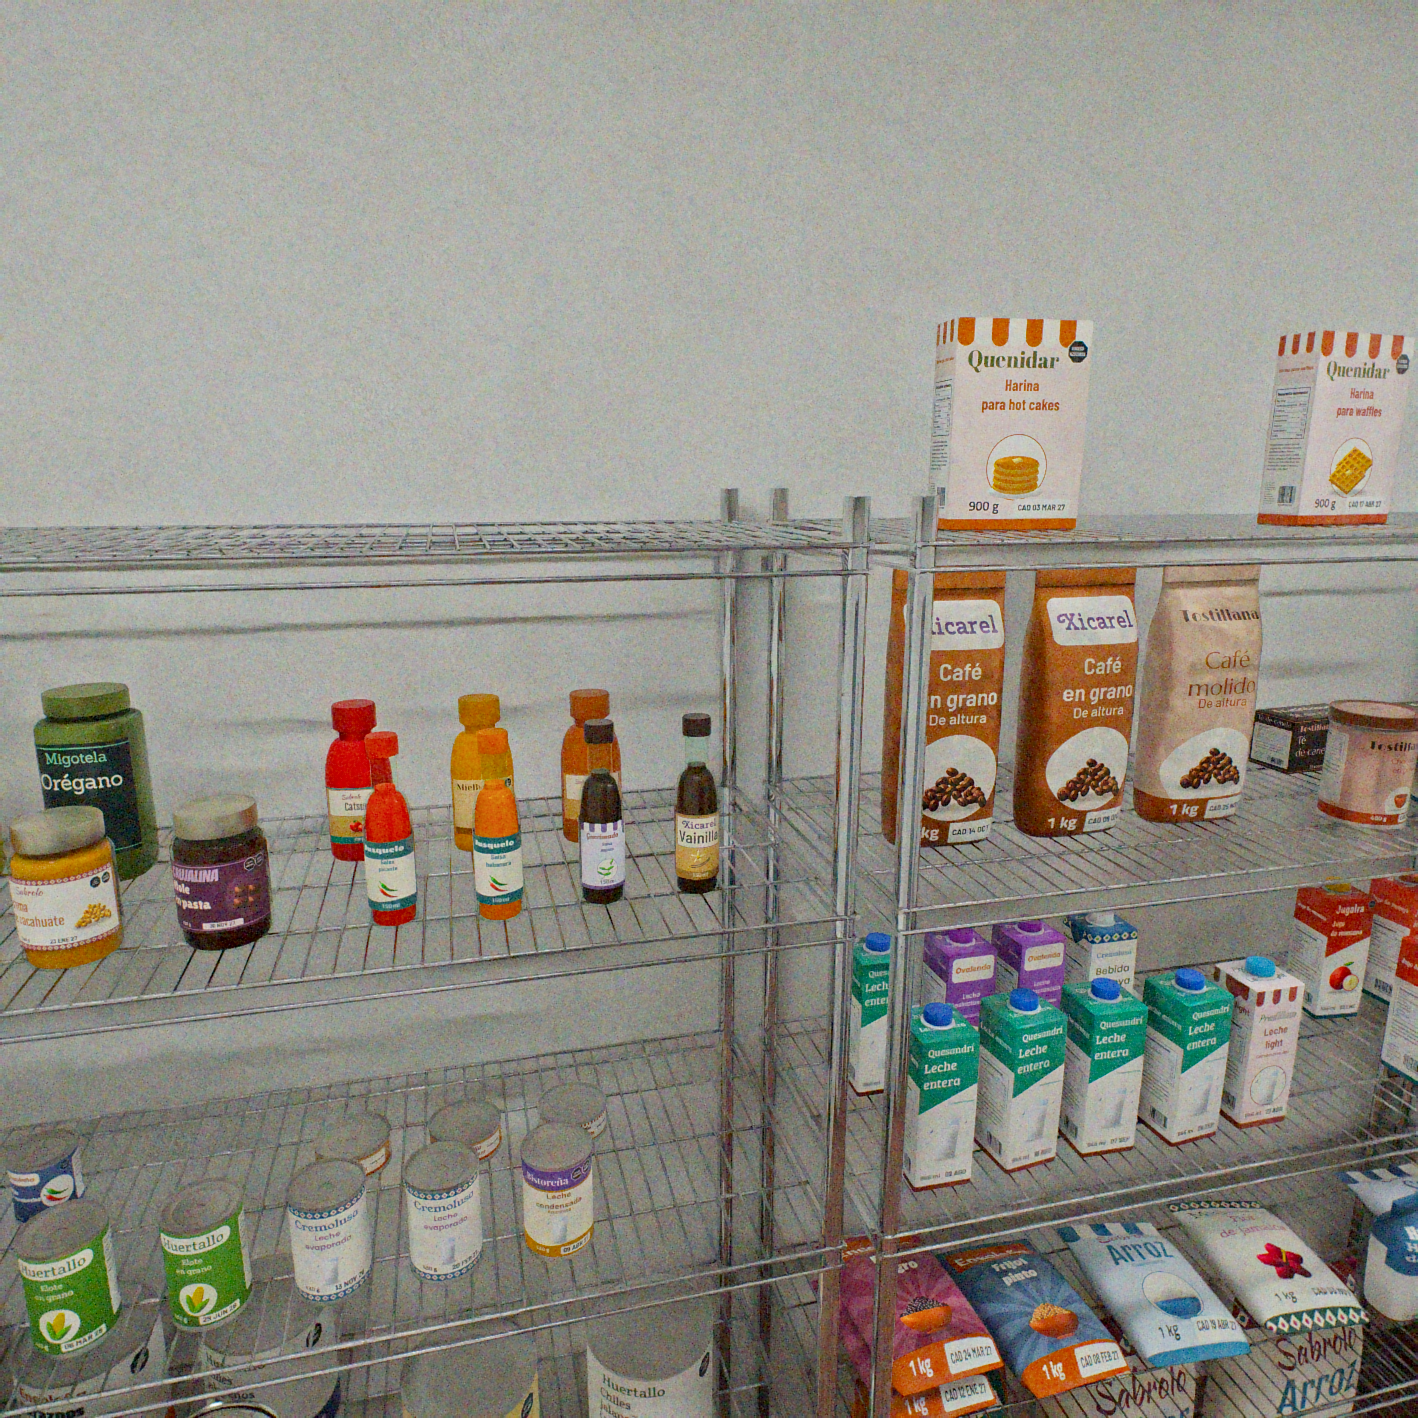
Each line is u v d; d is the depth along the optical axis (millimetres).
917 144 1289
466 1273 1020
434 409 1216
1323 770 1254
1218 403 1481
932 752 1106
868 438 1360
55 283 1093
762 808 1443
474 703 1092
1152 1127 1241
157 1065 1309
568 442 1263
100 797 1018
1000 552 1447
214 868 872
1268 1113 1254
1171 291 1423
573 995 1435
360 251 1159
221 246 1123
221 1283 956
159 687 1209
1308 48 1393
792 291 1291
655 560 1324
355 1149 1162
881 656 1437
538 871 1380
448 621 1276
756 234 1264
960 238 1330
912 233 1313
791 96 1238
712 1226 1583
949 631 1091
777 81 1230
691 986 1479
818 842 1478
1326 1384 1554
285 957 1319
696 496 1319
